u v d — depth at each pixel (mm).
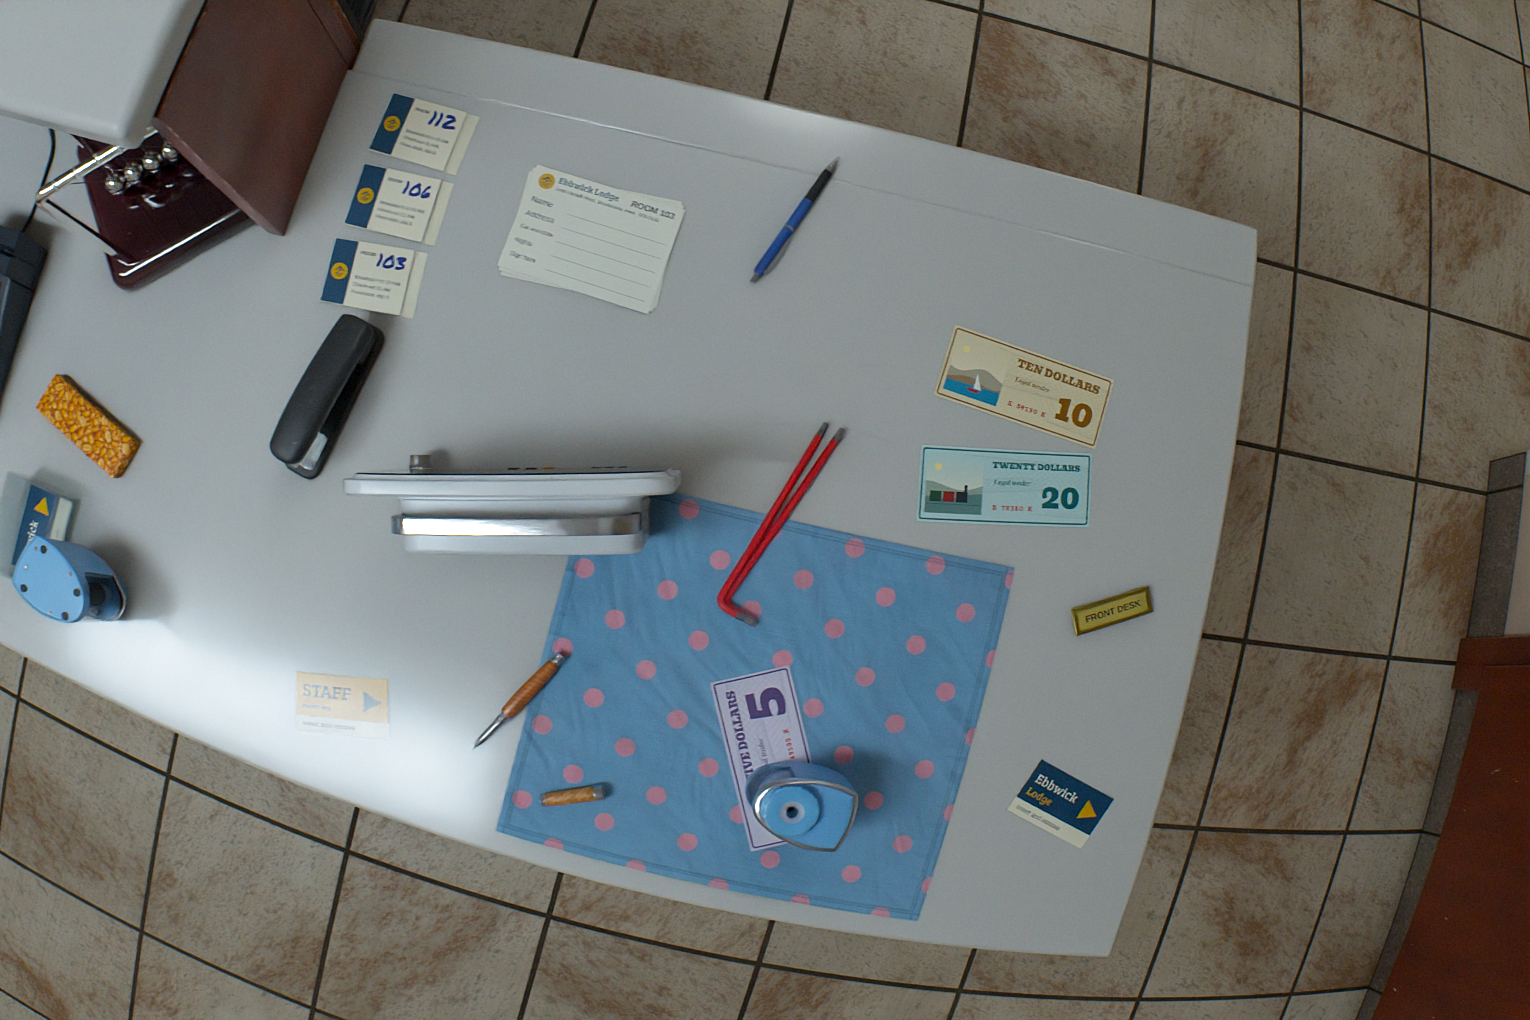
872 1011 1368
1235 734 1497
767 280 951
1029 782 813
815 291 948
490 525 741
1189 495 888
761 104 1002
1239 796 1461
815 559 876
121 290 948
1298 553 1588
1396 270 1741
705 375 926
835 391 921
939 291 948
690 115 999
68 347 930
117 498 887
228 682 838
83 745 1484
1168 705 830
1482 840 1178
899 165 984
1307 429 1654
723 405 918
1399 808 1427
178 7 694
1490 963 986
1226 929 1382
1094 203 973
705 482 898
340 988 1370
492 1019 1363
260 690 837
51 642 841
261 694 836
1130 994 1354
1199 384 919
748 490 896
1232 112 1836
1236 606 1565
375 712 834
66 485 889
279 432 851
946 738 827
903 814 807
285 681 840
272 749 821
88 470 894
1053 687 840
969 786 814
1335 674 1518
